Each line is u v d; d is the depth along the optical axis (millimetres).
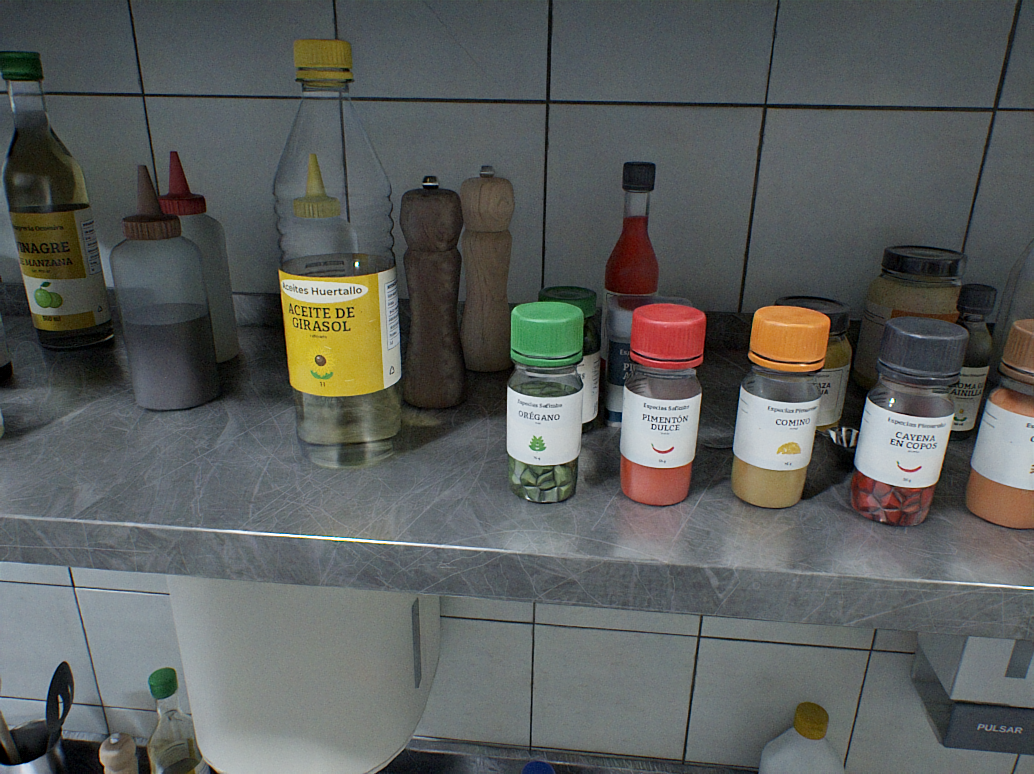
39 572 986
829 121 697
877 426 445
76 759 1078
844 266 742
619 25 686
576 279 774
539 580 433
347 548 439
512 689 976
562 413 454
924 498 450
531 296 785
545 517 462
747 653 919
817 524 459
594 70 701
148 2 720
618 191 738
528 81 710
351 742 716
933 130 691
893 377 433
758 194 726
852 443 545
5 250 827
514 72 709
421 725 1015
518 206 753
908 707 923
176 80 743
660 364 442
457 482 501
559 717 985
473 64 710
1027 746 796
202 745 746
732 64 688
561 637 938
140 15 725
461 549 431
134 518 454
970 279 734
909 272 617
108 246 813
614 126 717
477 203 643
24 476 500
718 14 674
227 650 672
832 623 424
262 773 721
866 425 455
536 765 732
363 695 705
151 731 1071
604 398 599
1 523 458
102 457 527
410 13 700
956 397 556
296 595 645
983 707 785
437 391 609
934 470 444
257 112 746
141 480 498
